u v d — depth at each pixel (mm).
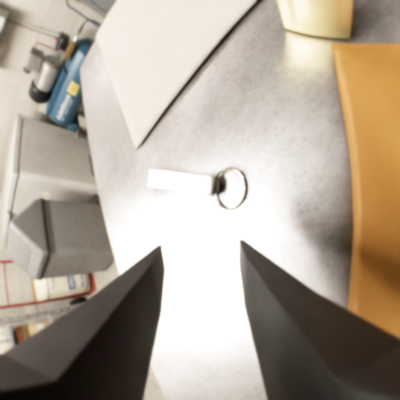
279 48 127
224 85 150
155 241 176
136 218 192
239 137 140
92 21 943
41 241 988
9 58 914
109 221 218
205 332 144
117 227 208
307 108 116
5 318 937
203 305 146
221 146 148
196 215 155
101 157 238
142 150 194
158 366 167
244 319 128
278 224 122
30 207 1023
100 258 1403
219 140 149
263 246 126
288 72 123
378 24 86
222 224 143
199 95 162
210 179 139
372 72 83
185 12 177
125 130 214
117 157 218
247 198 134
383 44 82
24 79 1108
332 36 103
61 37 922
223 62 151
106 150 232
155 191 180
